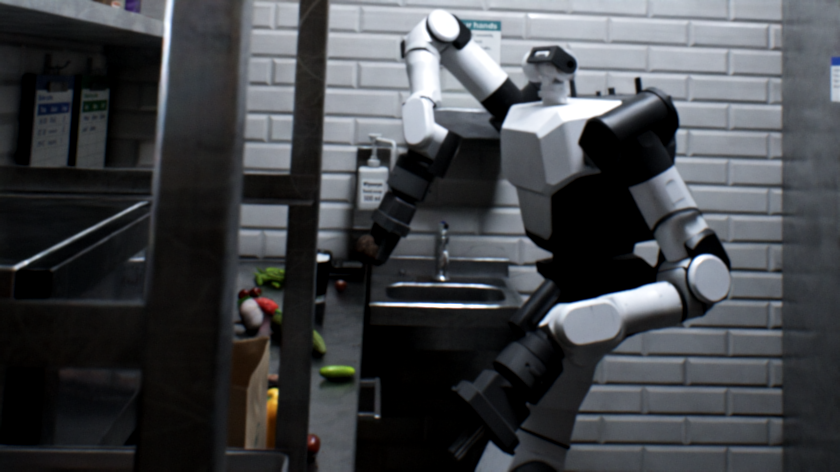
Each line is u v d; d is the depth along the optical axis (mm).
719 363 2243
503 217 2243
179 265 265
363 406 2174
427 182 1713
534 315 1338
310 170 698
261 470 663
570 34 2303
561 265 1682
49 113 1768
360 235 2217
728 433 2226
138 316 287
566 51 1673
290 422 678
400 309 1912
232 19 274
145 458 259
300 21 710
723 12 2336
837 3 2008
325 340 1537
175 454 260
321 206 2217
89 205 1147
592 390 2215
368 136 2241
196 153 269
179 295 264
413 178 1700
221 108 271
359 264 2105
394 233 1668
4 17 1149
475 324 1920
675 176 1477
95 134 2063
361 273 2036
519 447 1586
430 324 1913
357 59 2262
